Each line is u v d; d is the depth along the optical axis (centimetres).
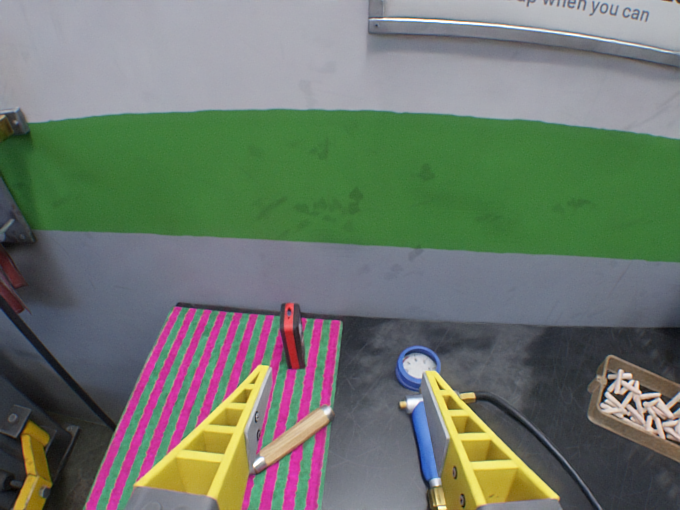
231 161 51.4
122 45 41.3
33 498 87.5
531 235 54.6
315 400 57.7
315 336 66.6
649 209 48.9
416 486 48.2
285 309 56.4
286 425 54.8
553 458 49.5
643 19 32.8
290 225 58.0
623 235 52.5
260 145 49.3
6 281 64.6
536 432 51.7
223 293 70.8
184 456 9.1
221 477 8.5
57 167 54.4
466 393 56.0
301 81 43.1
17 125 47.9
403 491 47.8
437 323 68.5
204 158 51.4
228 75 43.3
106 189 56.6
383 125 45.9
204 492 9.5
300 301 69.9
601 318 65.5
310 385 59.7
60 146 51.7
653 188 46.5
